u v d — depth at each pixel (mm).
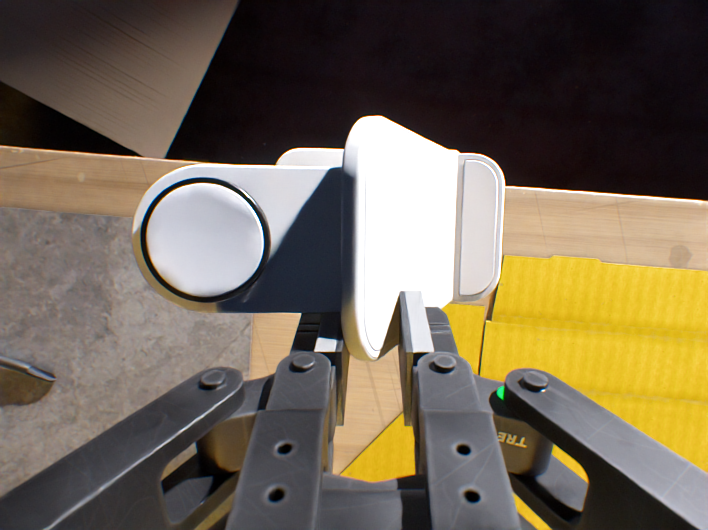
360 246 115
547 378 100
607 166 1045
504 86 1026
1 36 730
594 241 280
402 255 145
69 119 1070
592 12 997
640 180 1047
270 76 1040
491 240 210
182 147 1071
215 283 127
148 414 92
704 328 284
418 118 1043
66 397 306
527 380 100
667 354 287
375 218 122
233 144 1066
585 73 1016
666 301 282
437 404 95
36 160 284
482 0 1001
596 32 1003
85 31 737
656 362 288
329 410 100
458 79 1027
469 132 1044
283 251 130
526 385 100
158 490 86
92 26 736
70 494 75
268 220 128
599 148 1039
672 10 992
